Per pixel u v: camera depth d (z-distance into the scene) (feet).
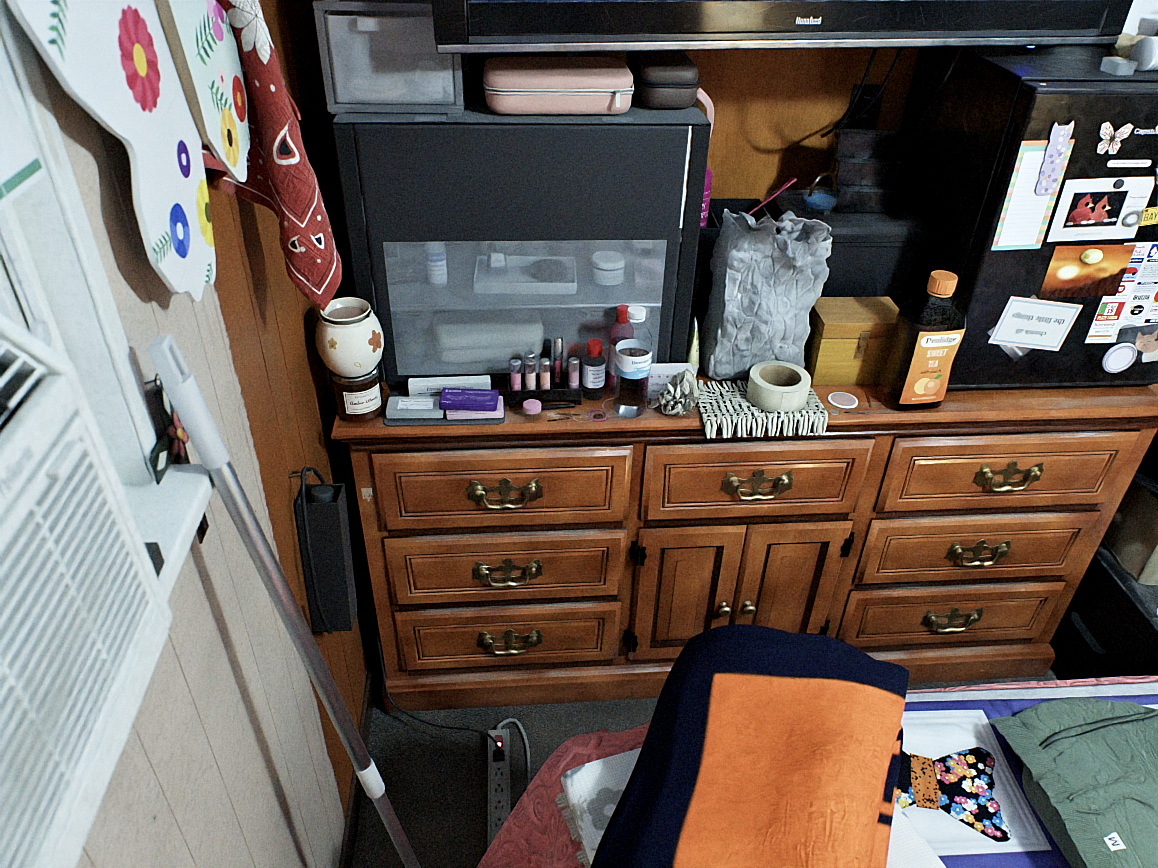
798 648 3.687
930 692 4.487
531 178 5.124
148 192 2.418
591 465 5.334
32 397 1.587
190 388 2.566
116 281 2.501
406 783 6.043
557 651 6.320
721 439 5.347
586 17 4.101
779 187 5.766
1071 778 3.643
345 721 3.474
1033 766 3.722
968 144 5.032
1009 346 5.286
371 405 5.000
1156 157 4.654
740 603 6.180
